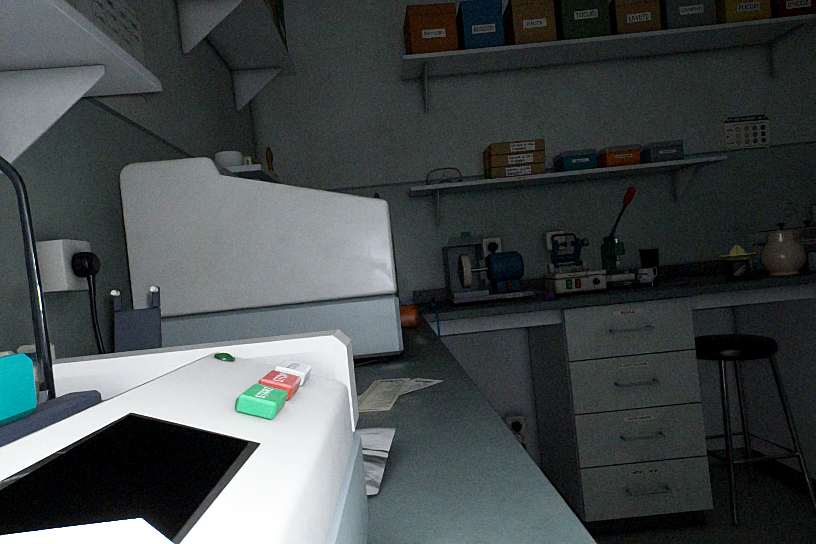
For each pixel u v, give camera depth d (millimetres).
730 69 2615
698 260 2615
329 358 303
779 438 2379
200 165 993
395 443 536
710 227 2616
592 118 2594
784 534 1979
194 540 120
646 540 2011
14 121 785
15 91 785
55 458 140
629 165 2383
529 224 2587
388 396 730
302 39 2546
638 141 2602
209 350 308
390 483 437
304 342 307
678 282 2169
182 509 130
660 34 2350
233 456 166
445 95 2570
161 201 991
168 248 992
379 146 2561
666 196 2608
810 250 2222
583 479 2003
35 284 260
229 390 234
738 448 2617
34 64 771
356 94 2556
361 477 321
